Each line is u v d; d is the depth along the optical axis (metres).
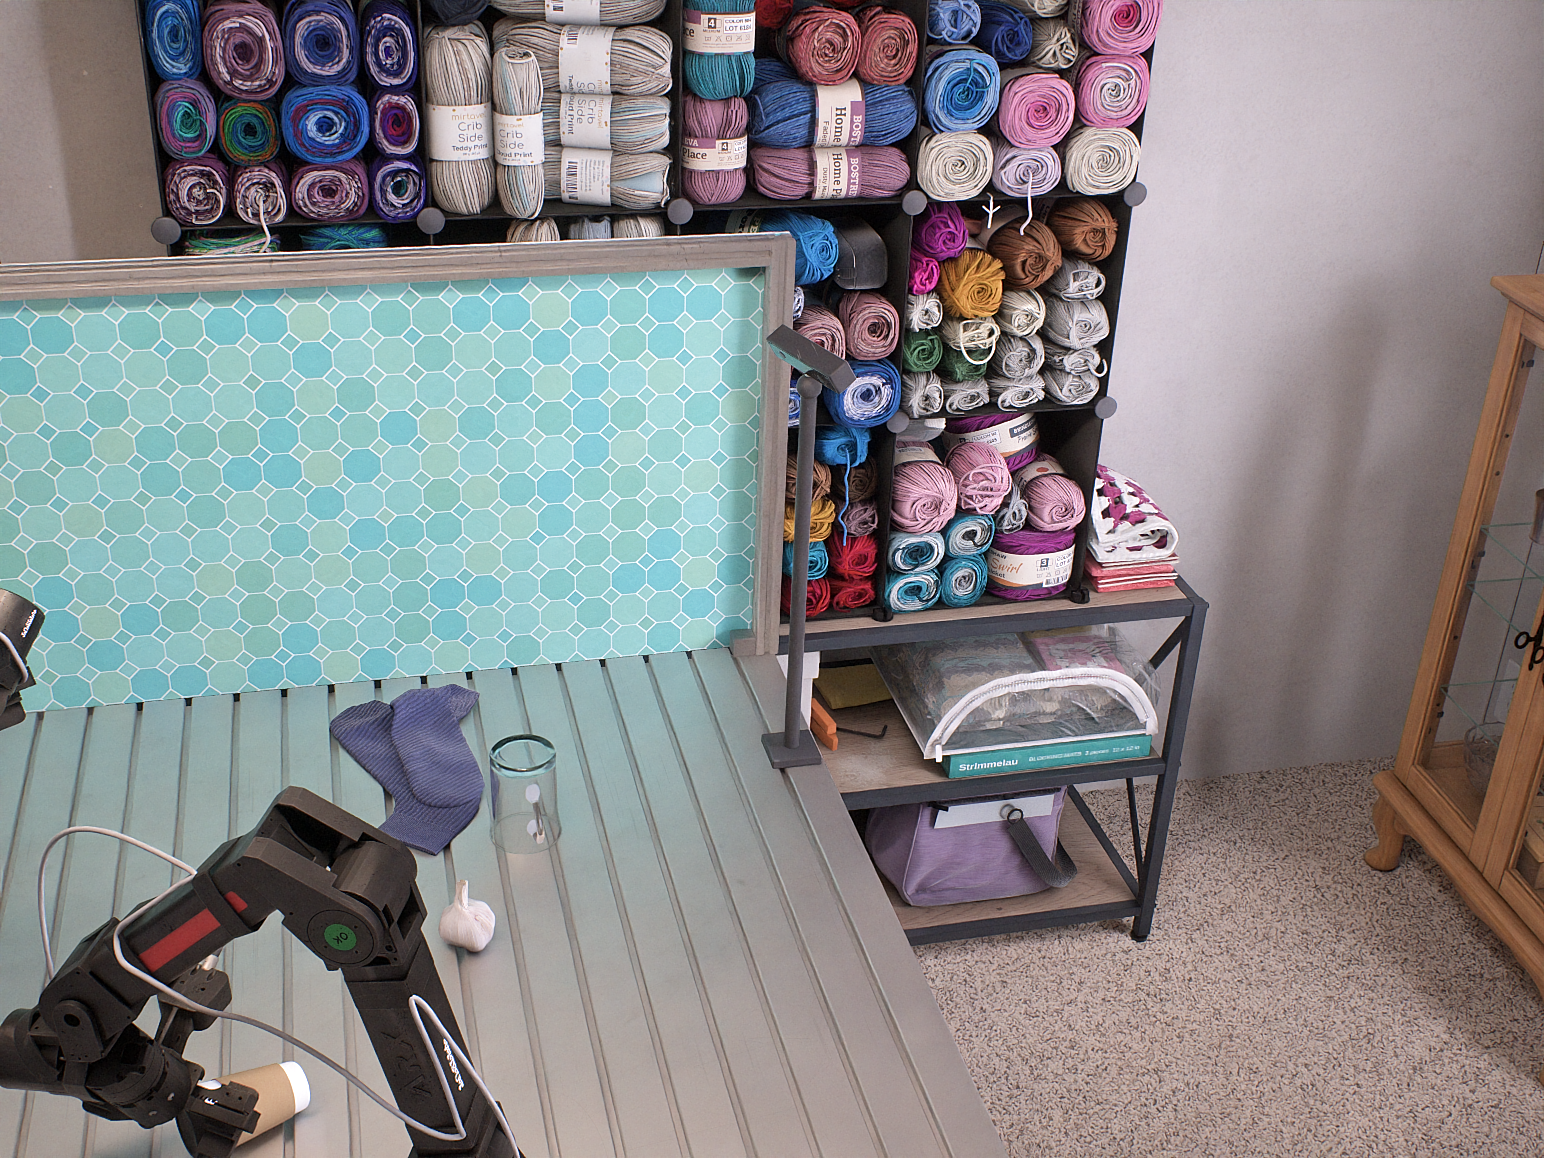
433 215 2.153
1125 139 2.314
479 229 2.303
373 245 2.164
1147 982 2.885
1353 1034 2.793
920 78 2.223
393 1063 1.329
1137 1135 2.593
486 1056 1.694
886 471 2.509
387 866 1.288
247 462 2.087
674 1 2.145
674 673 2.305
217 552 2.132
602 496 2.218
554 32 2.138
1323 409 3.056
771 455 2.212
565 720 2.200
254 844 1.244
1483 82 2.829
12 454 2.017
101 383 2.002
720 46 2.133
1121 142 2.316
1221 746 3.369
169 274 1.933
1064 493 2.566
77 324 1.965
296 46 2.035
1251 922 3.031
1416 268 2.965
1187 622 2.682
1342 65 2.758
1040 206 2.455
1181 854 3.190
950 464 2.562
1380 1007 2.851
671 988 1.785
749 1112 1.643
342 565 2.179
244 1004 1.744
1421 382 3.078
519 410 2.137
